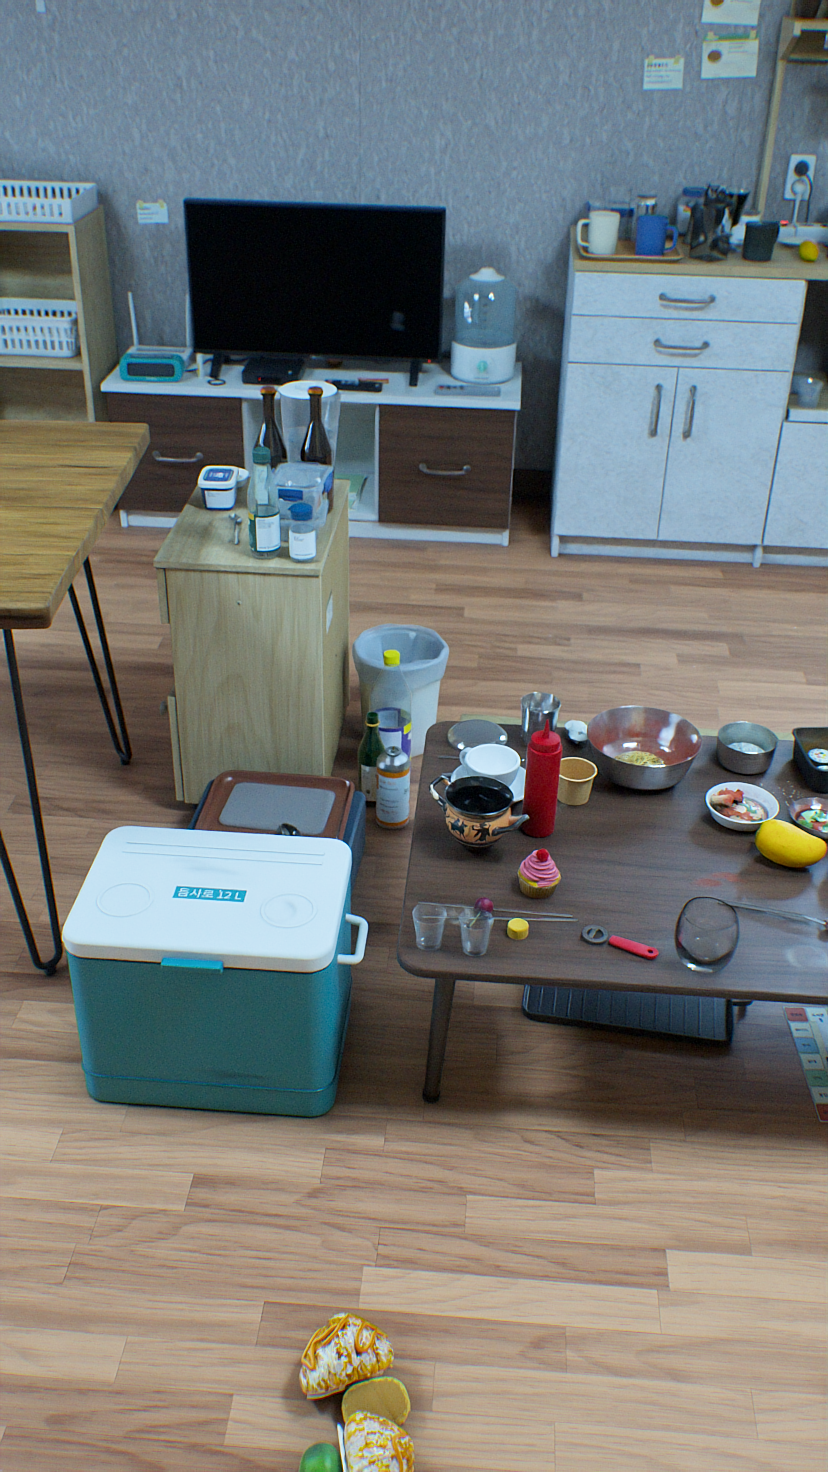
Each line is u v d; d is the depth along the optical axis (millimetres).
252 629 2565
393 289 3795
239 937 1965
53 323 3904
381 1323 1807
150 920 1993
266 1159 2039
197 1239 1915
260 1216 1951
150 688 3255
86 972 1985
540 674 3354
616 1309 1832
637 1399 1722
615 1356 1773
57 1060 2205
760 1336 1802
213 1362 1754
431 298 3800
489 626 3573
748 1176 2030
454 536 4041
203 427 3891
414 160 3850
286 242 3750
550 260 3964
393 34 3686
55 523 2195
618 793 2319
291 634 2564
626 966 1938
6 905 2542
